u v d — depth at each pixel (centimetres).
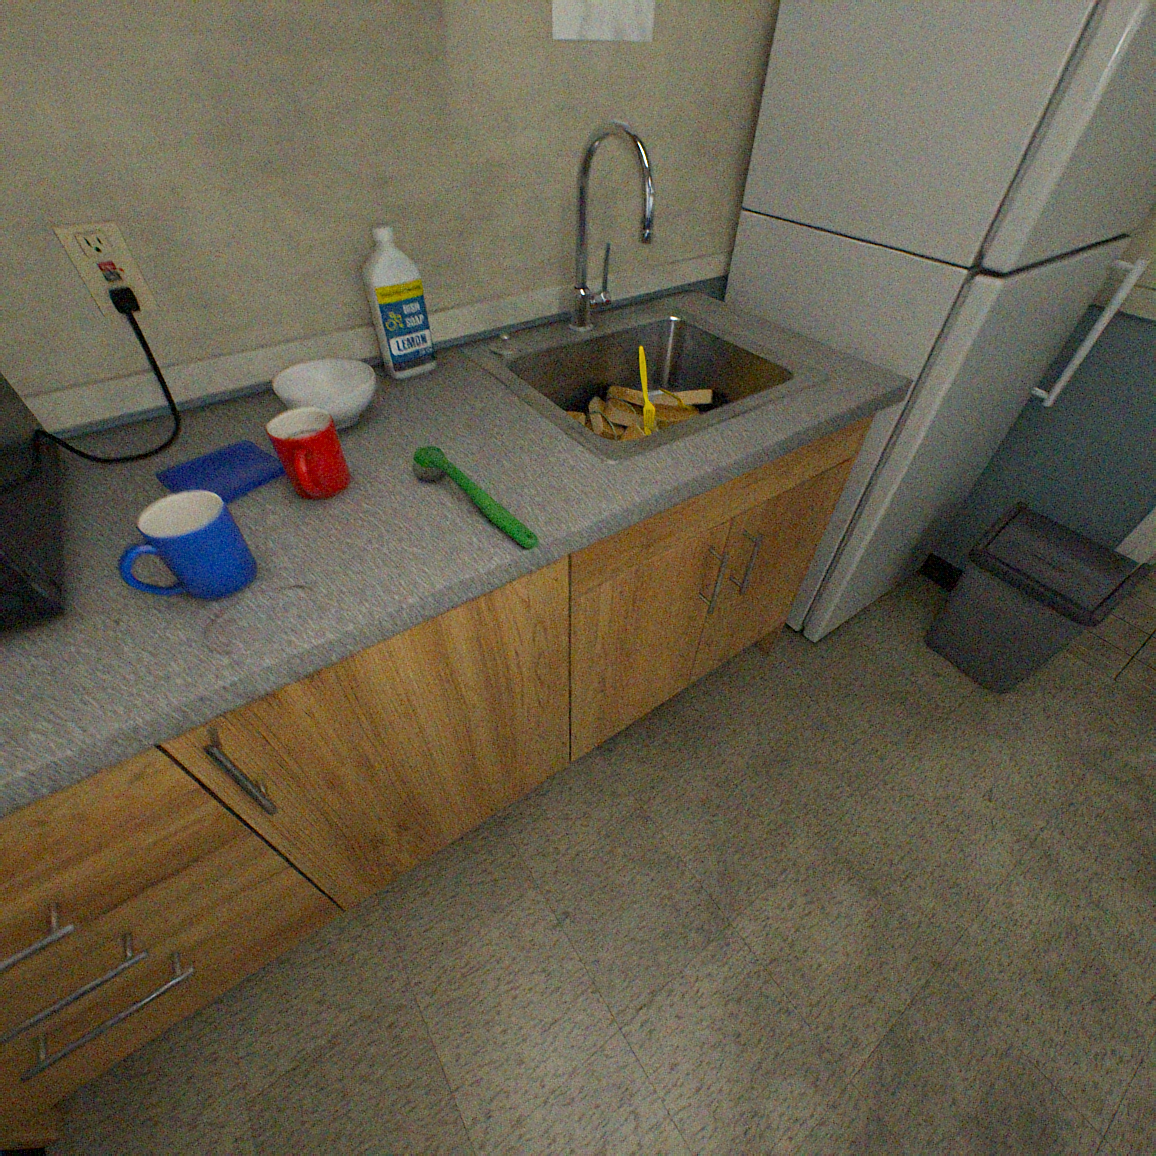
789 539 123.5
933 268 101.4
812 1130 95.1
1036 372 135.3
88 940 67.8
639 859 125.9
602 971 110.6
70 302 74.8
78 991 66.5
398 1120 94.9
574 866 124.5
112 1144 92.3
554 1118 95.5
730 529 103.9
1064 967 112.6
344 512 71.4
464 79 85.8
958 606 156.8
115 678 52.6
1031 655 145.7
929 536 171.0
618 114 102.7
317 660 57.4
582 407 123.3
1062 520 153.7
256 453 79.3
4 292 70.7
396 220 91.7
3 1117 79.2
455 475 71.8
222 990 94.4
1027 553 138.6
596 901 119.6
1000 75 83.9
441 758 91.4
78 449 80.8
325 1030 103.3
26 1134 86.6
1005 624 147.7
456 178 93.2
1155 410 129.4
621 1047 102.4
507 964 111.2
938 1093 98.7
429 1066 100.0
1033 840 130.5
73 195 69.3
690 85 107.4
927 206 98.3
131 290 76.5
